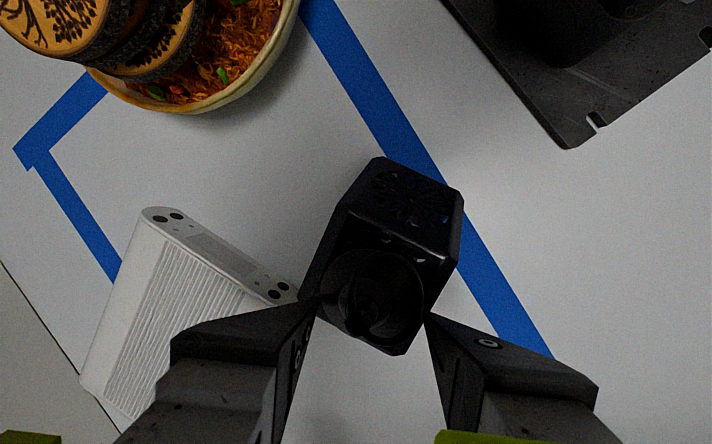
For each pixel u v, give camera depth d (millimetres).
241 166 254
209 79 191
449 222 137
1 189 313
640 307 212
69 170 291
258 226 261
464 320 239
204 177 263
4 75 287
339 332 263
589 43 156
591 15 141
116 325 257
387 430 270
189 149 261
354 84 224
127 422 336
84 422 320
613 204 204
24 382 298
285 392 71
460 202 158
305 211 250
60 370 326
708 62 181
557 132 195
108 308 257
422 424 262
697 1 170
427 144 221
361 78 222
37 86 282
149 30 139
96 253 302
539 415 54
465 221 225
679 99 187
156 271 240
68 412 314
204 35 176
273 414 63
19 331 315
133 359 262
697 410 216
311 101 233
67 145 286
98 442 321
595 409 230
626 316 214
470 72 207
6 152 303
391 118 223
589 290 216
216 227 269
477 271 230
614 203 204
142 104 198
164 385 53
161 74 159
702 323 206
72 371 334
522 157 210
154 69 154
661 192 197
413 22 209
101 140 278
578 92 189
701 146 189
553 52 179
